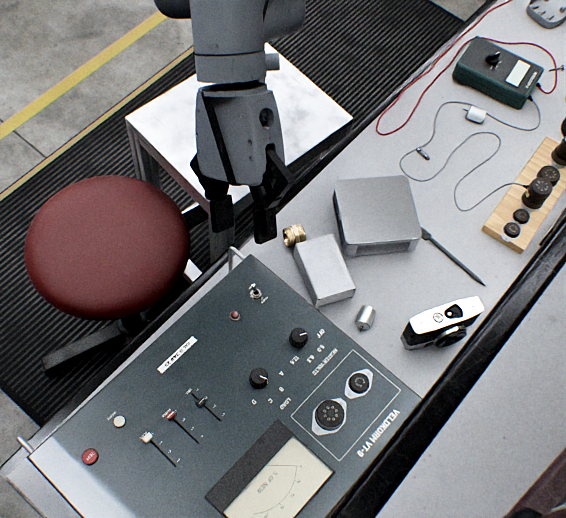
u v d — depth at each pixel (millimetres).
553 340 468
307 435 927
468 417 440
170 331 982
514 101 1358
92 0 2541
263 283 1026
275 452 905
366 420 942
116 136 2262
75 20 2491
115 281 1429
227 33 713
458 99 1379
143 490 882
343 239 1184
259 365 968
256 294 1013
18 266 2028
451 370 456
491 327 471
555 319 475
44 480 1000
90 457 893
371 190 1208
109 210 1503
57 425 1037
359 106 2384
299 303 1015
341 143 1312
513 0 1519
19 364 1894
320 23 2553
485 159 1314
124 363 1087
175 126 1506
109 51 2434
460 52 1437
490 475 424
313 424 933
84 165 2204
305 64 2458
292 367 969
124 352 1096
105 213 1498
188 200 2168
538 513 375
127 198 1521
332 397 953
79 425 914
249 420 931
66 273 1431
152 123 1506
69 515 980
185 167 1459
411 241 1175
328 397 953
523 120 1364
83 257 1447
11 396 1853
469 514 413
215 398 942
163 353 967
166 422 923
